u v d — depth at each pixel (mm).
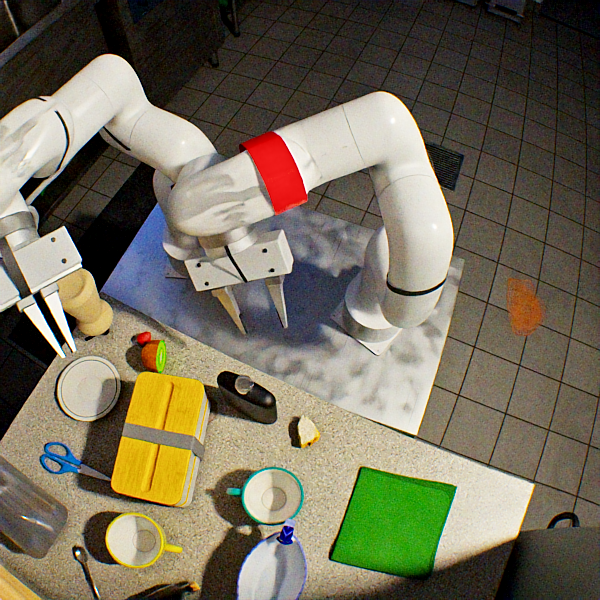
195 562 648
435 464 696
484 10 2952
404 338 950
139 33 1959
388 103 520
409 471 696
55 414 800
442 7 2971
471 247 1928
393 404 879
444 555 610
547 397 1539
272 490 699
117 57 625
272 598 588
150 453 665
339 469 713
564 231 1919
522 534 626
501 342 1688
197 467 723
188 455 658
